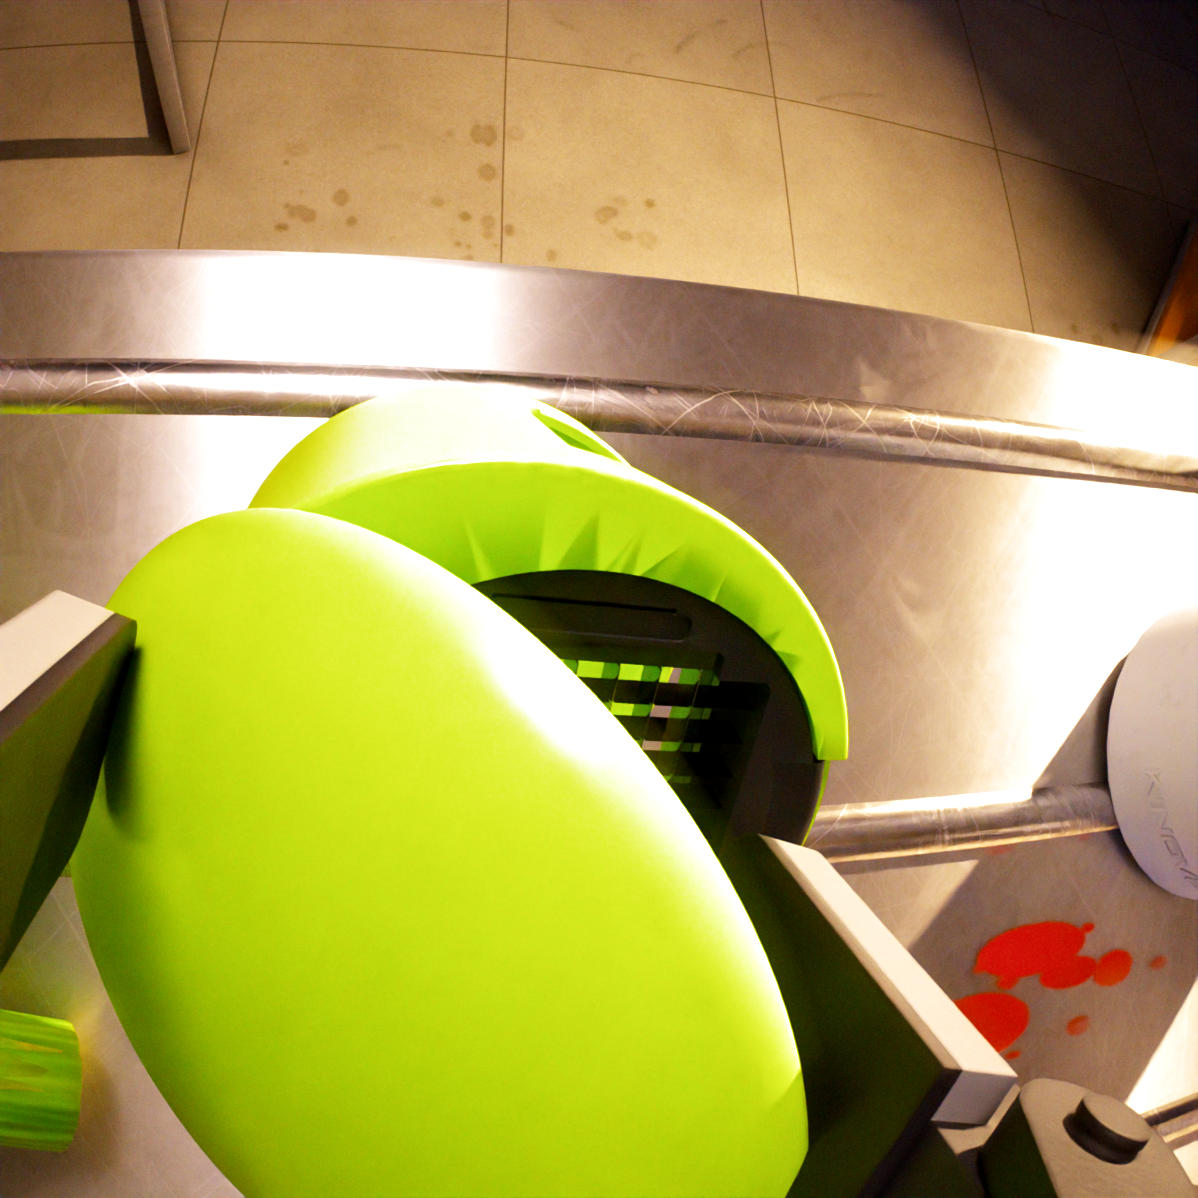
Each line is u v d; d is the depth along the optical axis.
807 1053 0.063
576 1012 0.055
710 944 0.056
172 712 0.068
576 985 0.055
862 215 1.298
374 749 0.059
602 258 1.188
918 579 0.247
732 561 0.101
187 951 0.068
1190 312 1.355
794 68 1.325
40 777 0.053
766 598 0.104
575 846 0.056
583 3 1.261
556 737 0.058
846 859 0.229
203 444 0.211
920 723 0.240
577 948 0.055
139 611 0.075
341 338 0.223
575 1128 0.056
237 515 0.074
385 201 1.135
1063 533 0.262
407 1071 0.058
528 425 0.118
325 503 0.090
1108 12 1.571
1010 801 0.240
